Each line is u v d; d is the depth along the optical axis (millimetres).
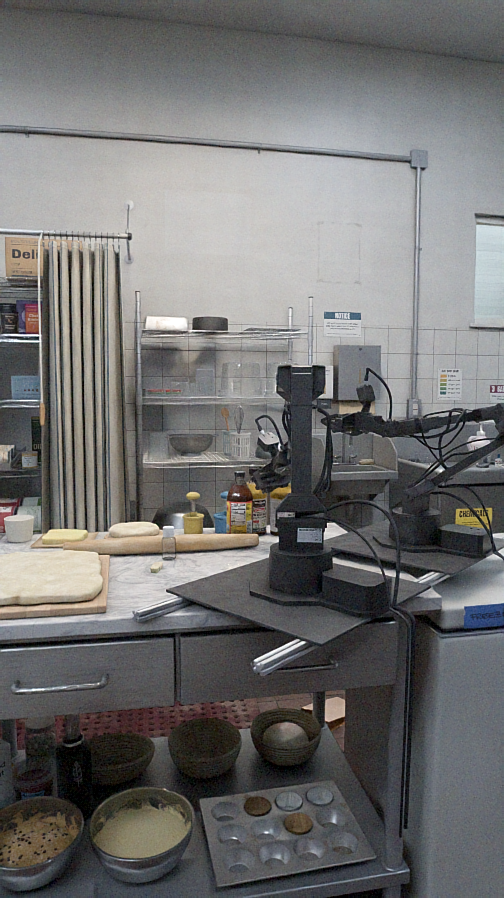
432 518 1496
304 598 1110
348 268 3636
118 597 1213
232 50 3388
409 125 3626
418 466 3400
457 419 1442
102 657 1111
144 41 3294
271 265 3546
